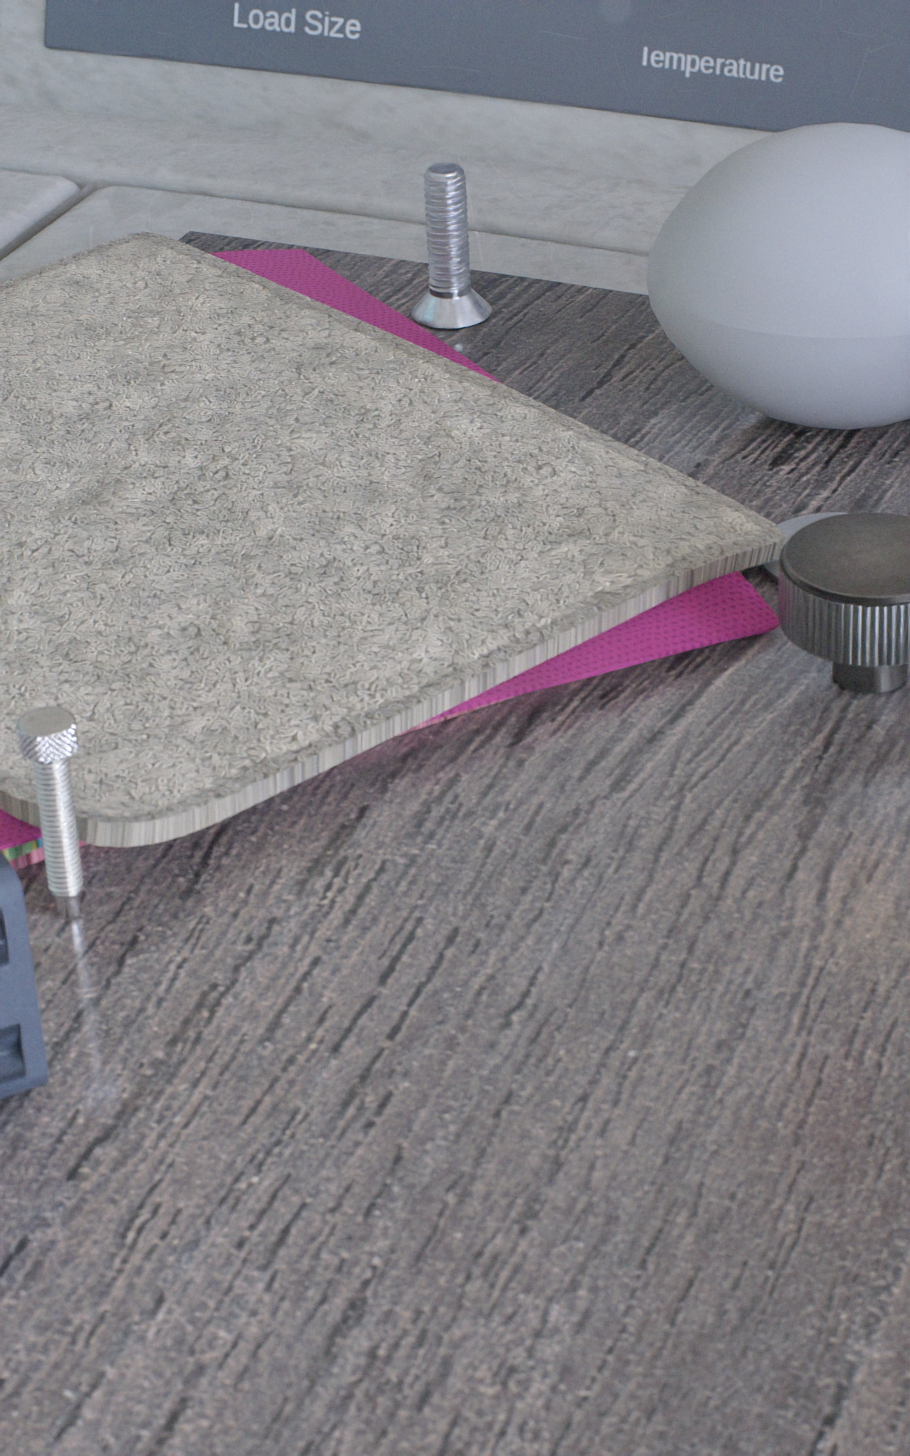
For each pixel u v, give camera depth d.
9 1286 0.475
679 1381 0.451
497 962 0.538
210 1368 0.458
